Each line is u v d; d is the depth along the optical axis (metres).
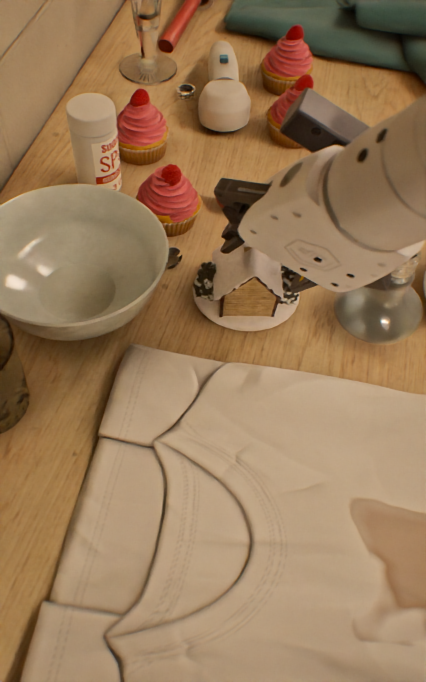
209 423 0.516
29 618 0.442
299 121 0.438
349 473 0.492
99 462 0.503
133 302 0.515
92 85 0.793
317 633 0.429
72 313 0.584
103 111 0.592
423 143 0.296
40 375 0.553
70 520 0.482
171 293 0.610
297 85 0.693
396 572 0.452
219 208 0.678
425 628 0.430
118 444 0.513
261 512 0.479
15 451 0.512
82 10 0.778
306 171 0.388
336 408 0.505
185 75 0.813
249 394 0.516
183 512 0.481
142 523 0.478
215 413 0.518
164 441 0.510
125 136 0.681
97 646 0.424
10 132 0.675
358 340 0.588
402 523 0.471
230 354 0.573
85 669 0.413
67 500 0.491
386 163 0.323
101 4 0.833
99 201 0.599
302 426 0.507
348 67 0.837
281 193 0.406
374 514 0.475
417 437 0.495
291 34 0.747
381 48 0.826
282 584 0.447
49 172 0.700
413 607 0.439
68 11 0.740
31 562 0.464
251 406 0.514
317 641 0.426
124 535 0.473
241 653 0.421
